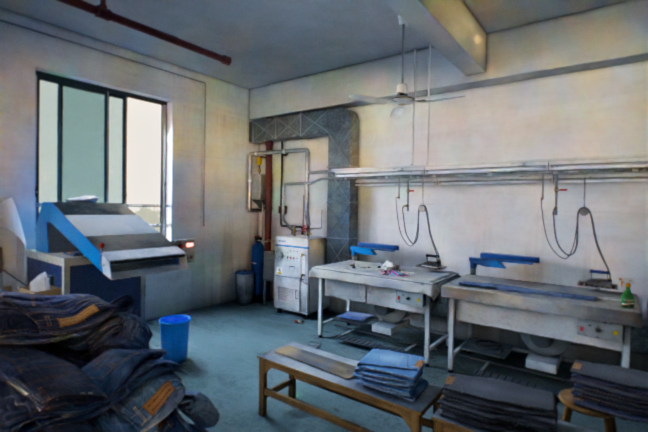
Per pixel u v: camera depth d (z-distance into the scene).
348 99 5.358
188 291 5.693
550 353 3.546
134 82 4.978
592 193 3.923
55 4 3.794
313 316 5.576
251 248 6.391
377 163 5.377
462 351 4.318
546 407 1.937
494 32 4.233
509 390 2.119
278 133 6.149
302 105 5.845
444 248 4.827
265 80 6.049
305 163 5.760
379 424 2.846
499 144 4.443
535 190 4.228
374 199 5.408
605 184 3.859
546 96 4.160
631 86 3.733
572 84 4.019
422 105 4.987
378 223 5.373
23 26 3.981
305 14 3.923
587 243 3.950
